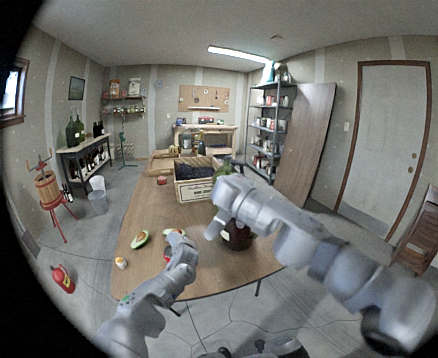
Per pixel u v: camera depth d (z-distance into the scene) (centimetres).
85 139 152.1
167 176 104.7
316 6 98.8
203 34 175.8
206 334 36.2
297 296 73.3
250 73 400.3
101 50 129.3
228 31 171.7
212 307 59.7
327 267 12.5
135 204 63.2
